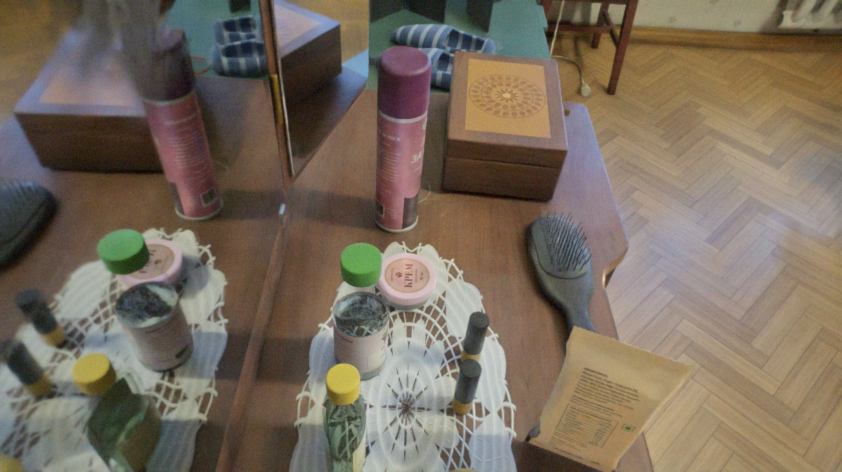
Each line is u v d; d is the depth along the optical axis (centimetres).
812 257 172.2
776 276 166.2
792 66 247.3
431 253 67.0
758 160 202.3
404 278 60.9
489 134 69.1
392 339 58.7
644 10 245.1
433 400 54.4
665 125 213.3
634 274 163.4
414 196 65.8
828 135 214.6
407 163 61.4
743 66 245.4
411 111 56.8
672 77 236.3
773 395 140.2
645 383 39.7
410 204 66.2
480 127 69.9
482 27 150.0
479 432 52.6
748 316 155.8
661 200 185.3
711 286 162.2
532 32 150.4
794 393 141.0
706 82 235.2
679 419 134.3
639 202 184.0
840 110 226.1
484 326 52.4
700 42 253.2
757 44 253.5
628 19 205.9
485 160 70.0
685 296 159.1
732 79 237.8
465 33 138.5
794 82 238.7
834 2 228.2
